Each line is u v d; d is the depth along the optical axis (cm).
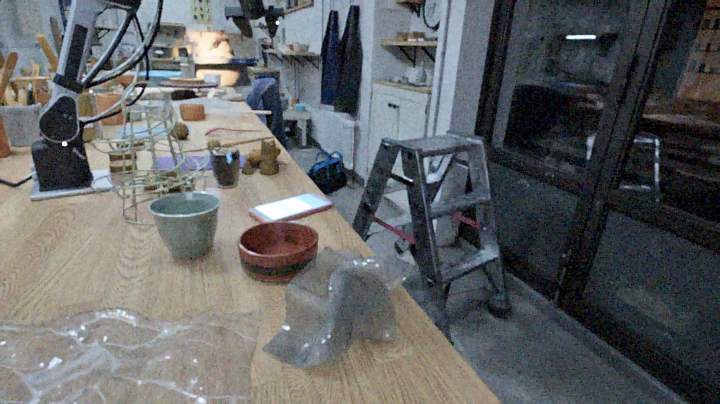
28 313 41.4
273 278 49.0
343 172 323.5
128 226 62.1
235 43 798.3
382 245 229.1
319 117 425.7
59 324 40.1
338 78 316.8
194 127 138.3
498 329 162.8
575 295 160.7
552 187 168.7
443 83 203.8
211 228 53.3
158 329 39.9
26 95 105.2
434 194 188.1
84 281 47.4
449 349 39.7
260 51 707.5
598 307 153.1
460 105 200.7
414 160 138.4
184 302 44.7
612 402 129.9
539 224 177.5
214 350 37.9
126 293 45.6
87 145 107.9
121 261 52.2
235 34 776.4
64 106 69.3
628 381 139.0
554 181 165.1
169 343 35.8
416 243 146.0
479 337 157.6
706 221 115.6
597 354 150.7
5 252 52.7
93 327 39.9
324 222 67.5
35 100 103.8
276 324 42.0
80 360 34.0
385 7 273.8
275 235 57.7
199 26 762.2
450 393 34.5
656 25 122.1
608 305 149.3
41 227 60.2
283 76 583.7
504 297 165.1
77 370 34.6
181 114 150.2
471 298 183.0
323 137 388.6
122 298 44.7
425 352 39.1
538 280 178.8
